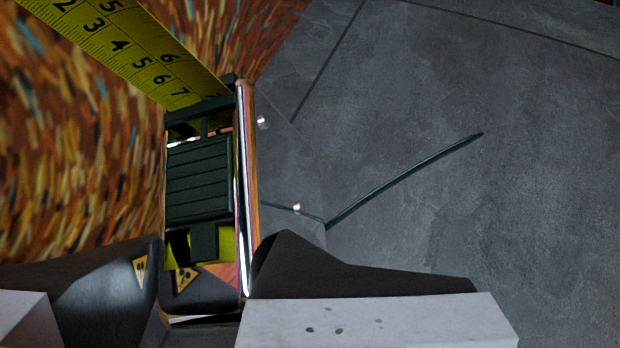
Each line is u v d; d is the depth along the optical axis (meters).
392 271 0.075
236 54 0.317
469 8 0.356
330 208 0.290
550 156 0.277
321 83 0.344
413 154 0.298
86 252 0.094
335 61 0.352
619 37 0.314
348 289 0.067
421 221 0.274
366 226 0.279
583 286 0.233
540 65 0.314
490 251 0.256
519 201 0.267
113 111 0.228
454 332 0.052
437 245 0.264
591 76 0.301
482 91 0.312
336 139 0.315
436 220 0.272
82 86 0.203
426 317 0.055
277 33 0.360
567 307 0.230
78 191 0.224
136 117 0.246
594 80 0.299
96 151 0.227
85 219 0.235
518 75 0.313
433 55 0.337
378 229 0.277
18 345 0.054
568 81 0.303
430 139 0.301
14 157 0.180
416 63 0.336
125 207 0.264
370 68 0.342
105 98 0.220
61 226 0.220
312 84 0.345
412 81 0.328
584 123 0.284
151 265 0.108
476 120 0.301
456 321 0.054
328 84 0.342
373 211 0.283
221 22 0.287
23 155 0.184
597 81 0.298
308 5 0.392
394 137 0.307
